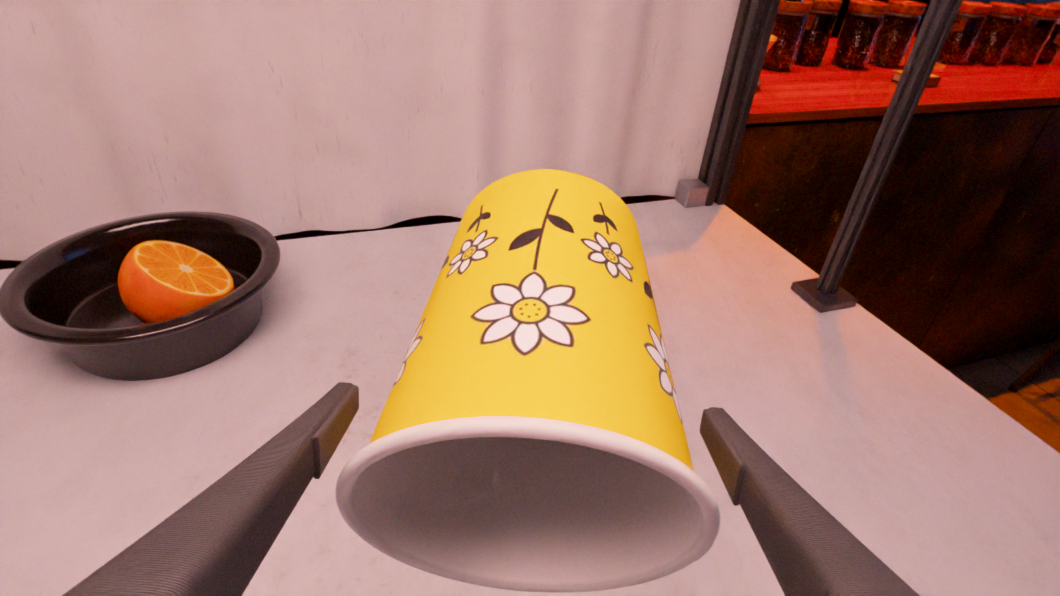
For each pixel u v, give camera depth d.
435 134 0.837
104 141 0.698
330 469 0.509
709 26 0.874
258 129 0.743
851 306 0.775
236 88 0.705
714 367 0.657
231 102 0.708
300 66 0.718
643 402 0.113
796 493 0.095
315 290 0.725
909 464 0.559
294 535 0.456
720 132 0.939
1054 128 1.402
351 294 0.723
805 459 0.555
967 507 0.522
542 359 0.111
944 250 1.527
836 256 0.747
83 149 0.702
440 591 0.428
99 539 0.443
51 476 0.484
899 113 0.639
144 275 0.547
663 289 0.781
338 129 0.770
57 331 0.512
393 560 0.445
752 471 0.103
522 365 0.110
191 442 0.522
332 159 0.789
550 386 0.106
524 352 0.112
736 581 0.450
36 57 0.635
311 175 0.800
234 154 0.738
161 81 0.681
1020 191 1.500
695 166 1.003
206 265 0.618
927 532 0.498
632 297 0.137
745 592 0.443
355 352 0.636
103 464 0.497
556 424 0.096
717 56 0.902
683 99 0.935
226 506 0.081
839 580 0.076
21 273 0.578
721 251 0.878
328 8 0.690
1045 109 1.349
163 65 0.672
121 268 0.561
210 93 0.692
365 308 0.702
